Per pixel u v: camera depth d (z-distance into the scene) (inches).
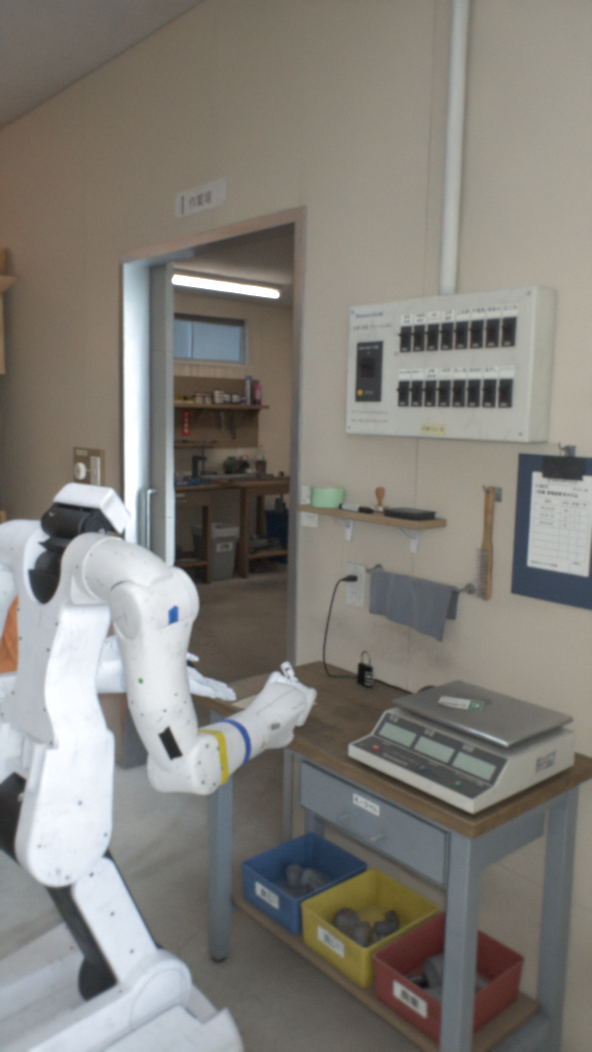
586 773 67.73
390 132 82.33
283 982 84.47
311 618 96.61
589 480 67.26
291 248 204.69
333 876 90.25
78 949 62.10
